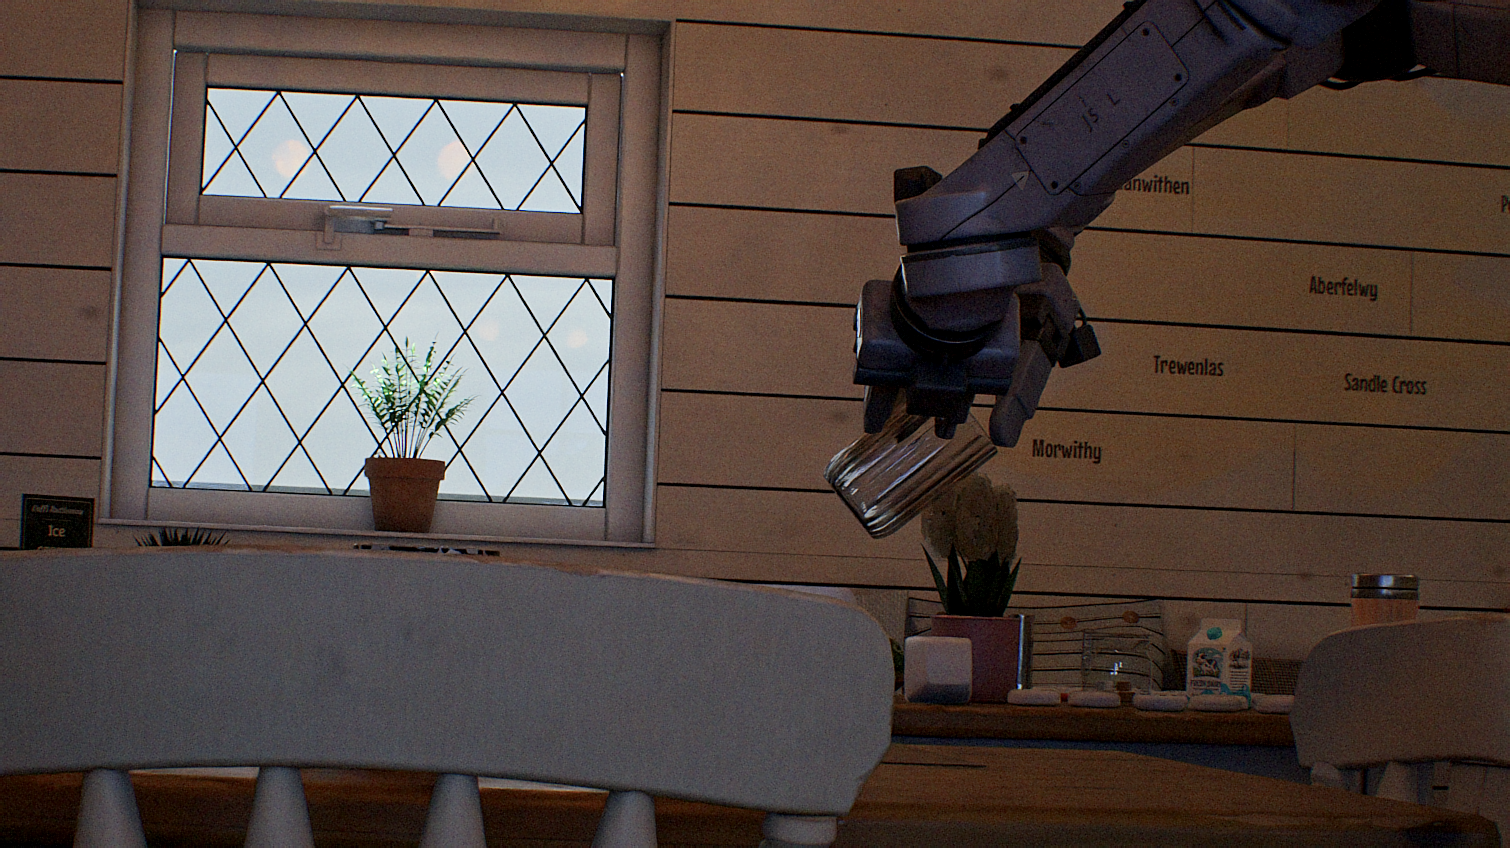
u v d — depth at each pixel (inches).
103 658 47.53
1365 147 191.13
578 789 54.80
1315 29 60.84
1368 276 190.68
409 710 47.51
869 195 187.46
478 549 64.54
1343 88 87.21
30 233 181.89
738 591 48.38
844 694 49.31
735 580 185.50
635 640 47.98
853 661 49.29
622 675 48.01
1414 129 191.56
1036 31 189.22
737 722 48.68
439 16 187.93
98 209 182.41
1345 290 190.42
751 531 185.54
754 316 186.29
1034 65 189.07
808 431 186.26
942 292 65.14
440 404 186.68
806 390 186.38
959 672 134.68
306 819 47.96
